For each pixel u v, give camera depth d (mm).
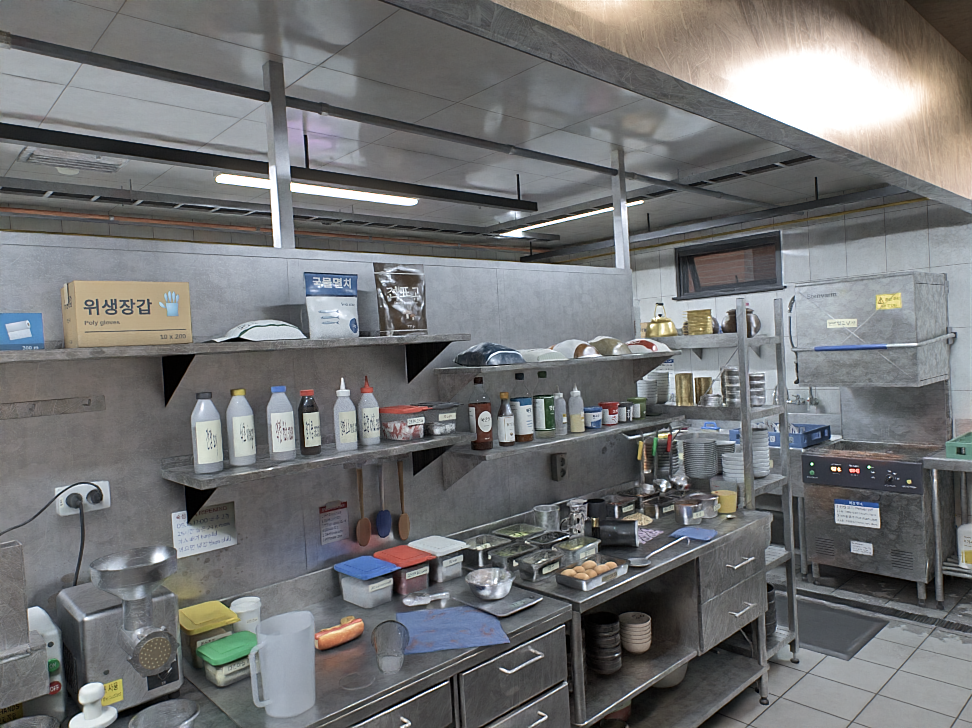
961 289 4295
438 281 2599
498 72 2363
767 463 3315
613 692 2334
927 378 3982
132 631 1494
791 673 3264
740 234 5337
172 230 4359
